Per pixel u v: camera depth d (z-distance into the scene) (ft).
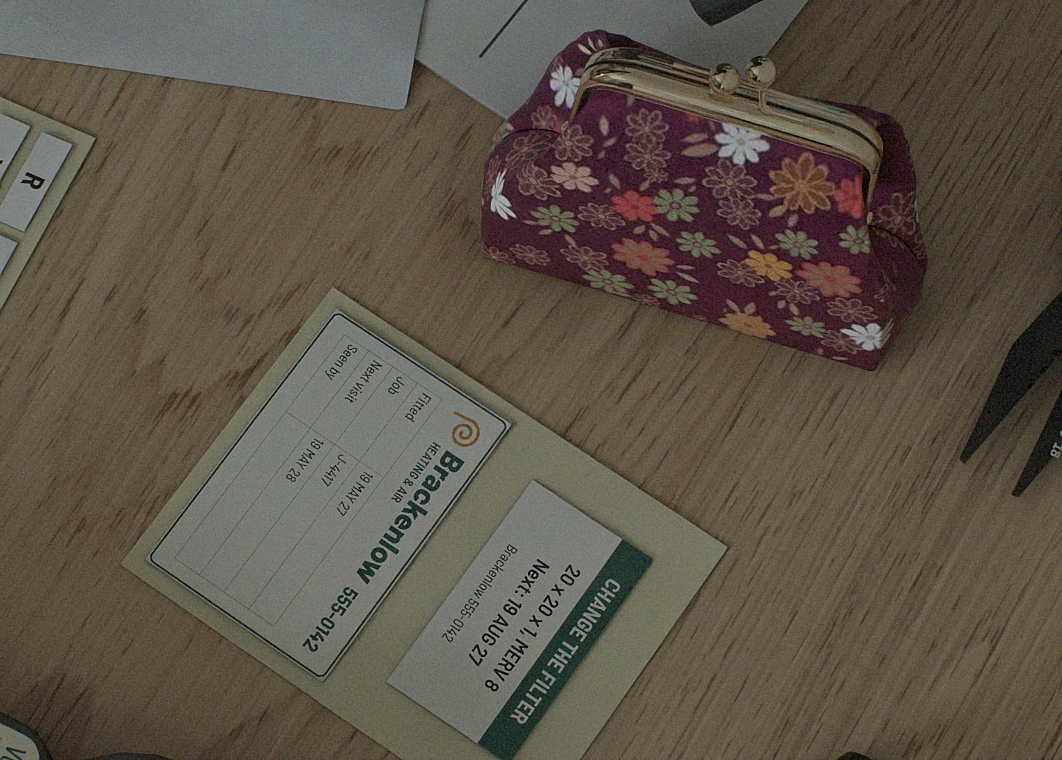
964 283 2.825
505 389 2.776
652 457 2.757
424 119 2.870
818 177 2.558
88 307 2.794
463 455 2.748
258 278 2.808
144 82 2.876
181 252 2.816
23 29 2.891
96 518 2.723
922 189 2.858
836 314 2.705
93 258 2.811
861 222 2.572
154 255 2.814
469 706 2.666
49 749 2.647
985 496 2.751
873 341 2.734
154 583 2.701
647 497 2.741
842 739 2.668
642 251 2.709
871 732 2.671
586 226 2.695
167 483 2.736
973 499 2.750
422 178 2.848
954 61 2.906
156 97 2.871
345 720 2.662
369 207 2.836
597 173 2.613
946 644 2.701
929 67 2.903
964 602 2.715
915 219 2.737
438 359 2.783
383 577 2.706
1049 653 2.701
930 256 2.834
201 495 2.728
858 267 2.620
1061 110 2.891
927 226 2.844
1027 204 2.855
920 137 2.877
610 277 2.771
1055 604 2.717
